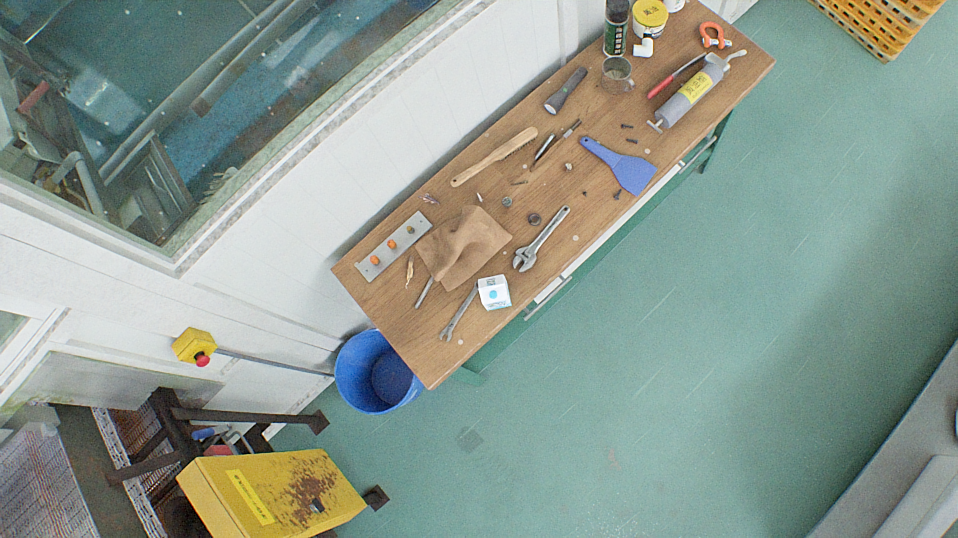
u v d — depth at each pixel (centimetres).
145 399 127.2
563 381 206.1
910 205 200.2
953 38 217.8
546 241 138.7
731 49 146.0
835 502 159.9
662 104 144.2
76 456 96.9
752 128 221.7
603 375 204.4
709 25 147.8
